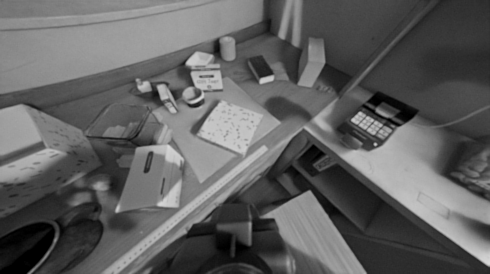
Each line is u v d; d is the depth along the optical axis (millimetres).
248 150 460
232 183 403
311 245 459
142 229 341
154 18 542
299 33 771
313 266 434
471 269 410
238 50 774
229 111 504
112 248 324
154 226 345
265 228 139
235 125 473
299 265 433
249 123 480
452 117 541
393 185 443
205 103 561
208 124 470
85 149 406
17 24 406
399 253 561
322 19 663
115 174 404
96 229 316
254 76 641
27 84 482
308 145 629
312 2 661
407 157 495
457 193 442
